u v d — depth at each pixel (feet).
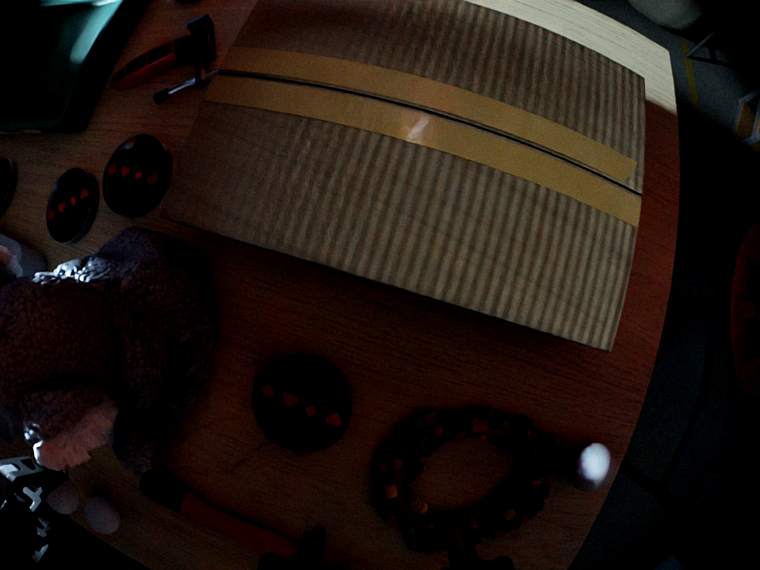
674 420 3.650
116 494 1.002
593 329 0.744
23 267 0.880
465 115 0.759
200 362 0.896
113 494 1.002
